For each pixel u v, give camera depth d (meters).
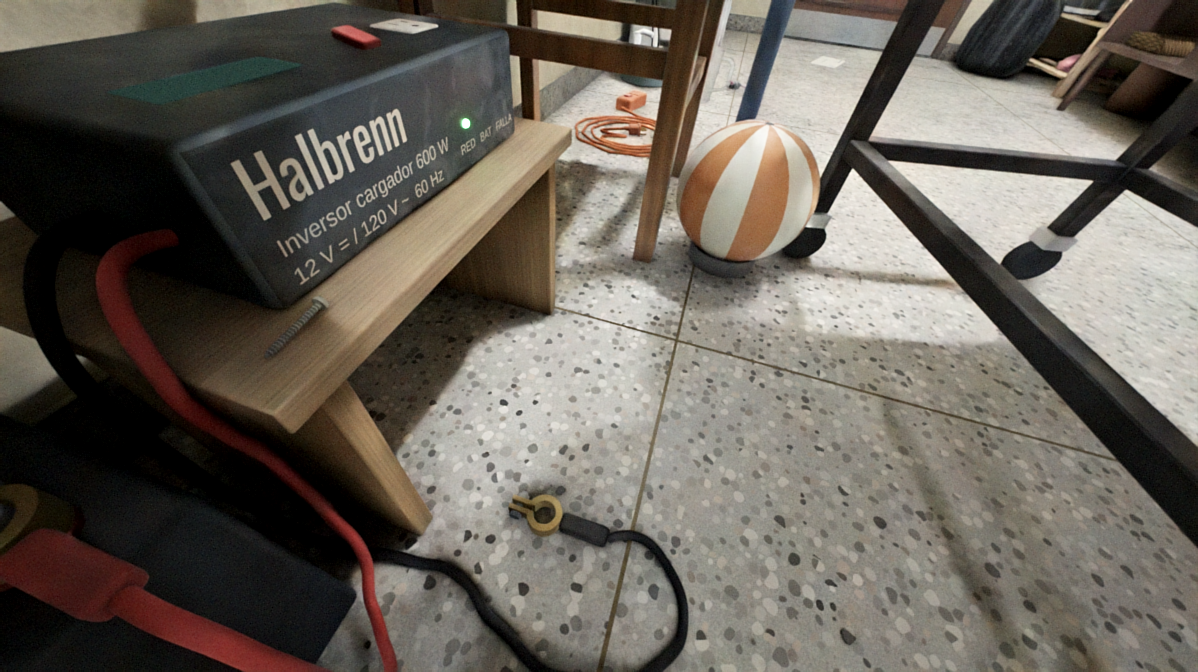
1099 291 0.693
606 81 1.377
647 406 0.461
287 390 0.170
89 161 0.158
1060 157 0.558
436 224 0.266
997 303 0.327
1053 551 0.380
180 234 0.175
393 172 0.243
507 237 0.480
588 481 0.394
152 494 0.170
